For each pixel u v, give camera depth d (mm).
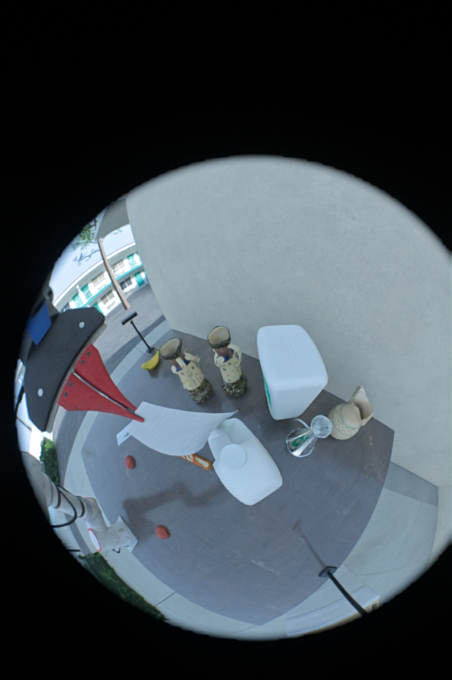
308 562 252
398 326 323
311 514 363
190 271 607
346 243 209
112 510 304
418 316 222
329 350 656
